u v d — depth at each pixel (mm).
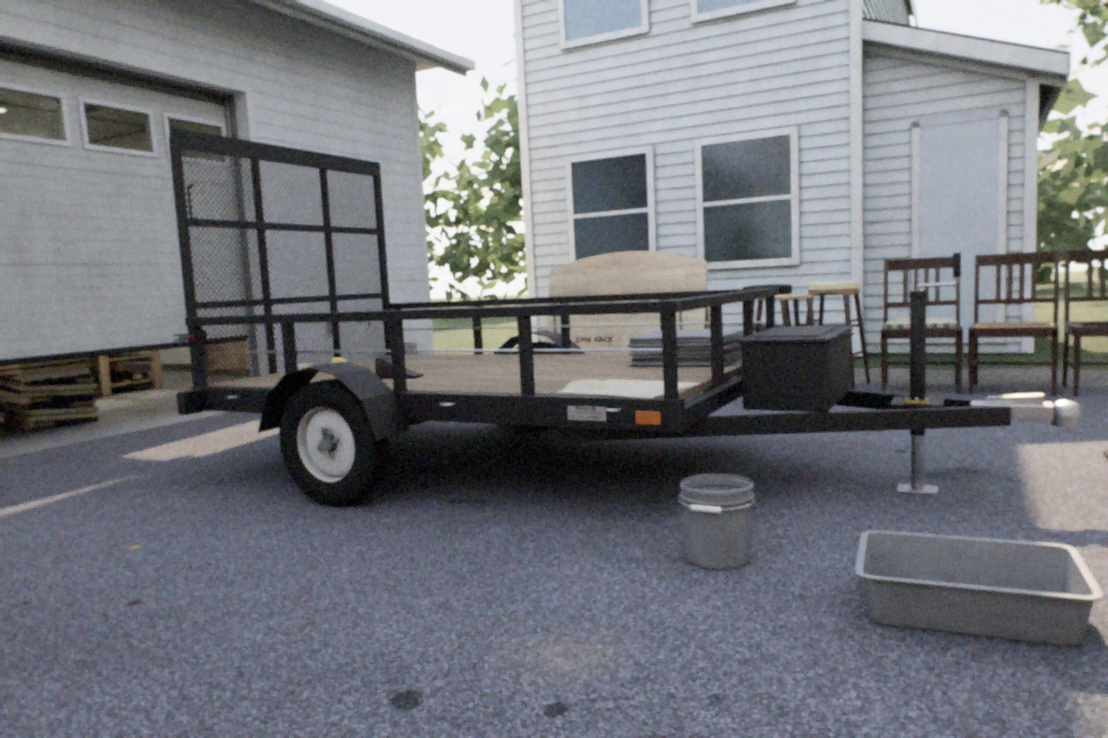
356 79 7235
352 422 3159
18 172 4864
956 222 7608
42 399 5768
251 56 6183
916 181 7720
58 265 5081
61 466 4391
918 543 2197
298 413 3296
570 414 2885
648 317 6338
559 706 1647
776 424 2933
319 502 3303
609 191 8800
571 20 8763
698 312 6149
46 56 4988
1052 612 1784
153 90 5724
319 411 3294
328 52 6915
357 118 7252
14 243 4847
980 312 7606
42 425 5771
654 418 2726
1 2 4597
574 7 8728
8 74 4823
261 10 6266
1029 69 7158
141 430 5499
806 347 2940
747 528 2382
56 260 5070
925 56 7573
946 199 7624
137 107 5555
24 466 4442
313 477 3307
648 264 6386
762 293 3709
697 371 3431
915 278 5821
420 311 3142
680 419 2692
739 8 7902
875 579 1909
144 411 6458
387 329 5120
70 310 5153
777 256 8043
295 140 6590
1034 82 7197
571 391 2987
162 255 5731
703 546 2375
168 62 5550
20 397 5784
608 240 8876
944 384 5802
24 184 4895
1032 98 7218
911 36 7396
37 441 5257
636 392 2879
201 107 6027
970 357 5273
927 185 7684
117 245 5429
